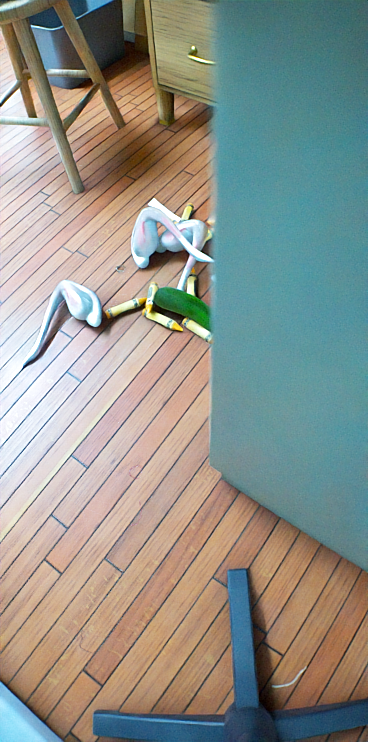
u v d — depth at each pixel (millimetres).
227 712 518
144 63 1412
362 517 432
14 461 747
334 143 142
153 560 662
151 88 1319
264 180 176
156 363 832
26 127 1240
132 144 1166
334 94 127
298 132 147
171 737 498
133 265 948
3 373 830
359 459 328
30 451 753
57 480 727
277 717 498
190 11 860
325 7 107
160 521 692
